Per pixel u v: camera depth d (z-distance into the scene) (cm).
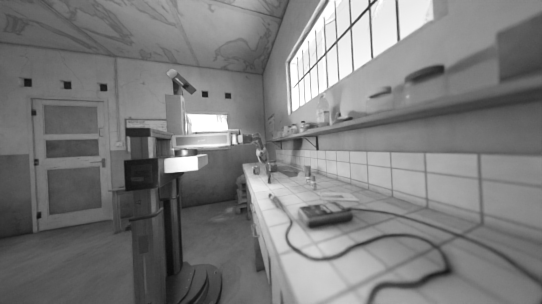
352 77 68.8
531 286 19.4
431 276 21.2
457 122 37.0
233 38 180.5
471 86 34.6
